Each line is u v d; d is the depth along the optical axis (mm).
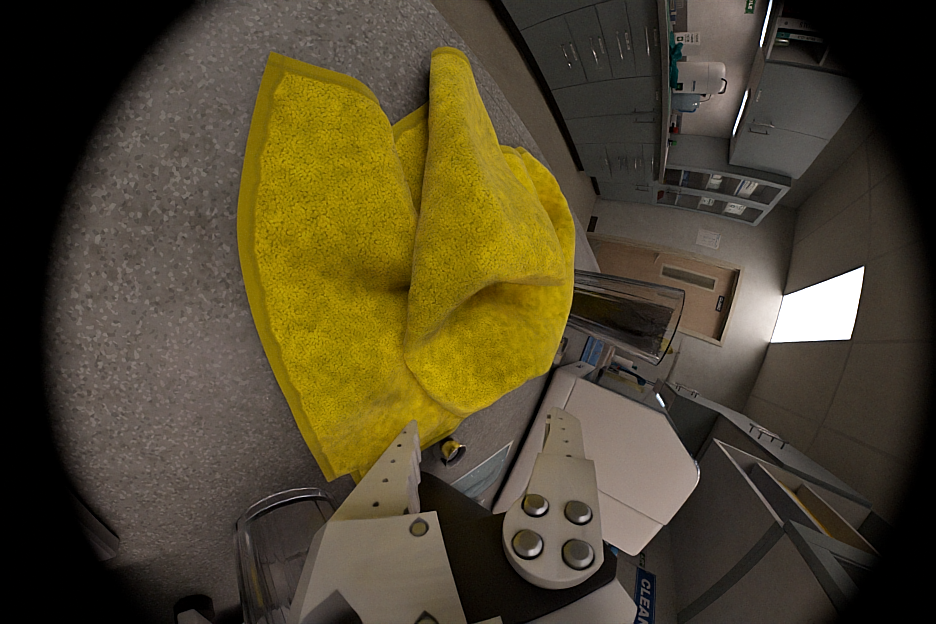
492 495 383
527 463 353
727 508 317
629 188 2165
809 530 130
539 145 1418
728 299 1885
